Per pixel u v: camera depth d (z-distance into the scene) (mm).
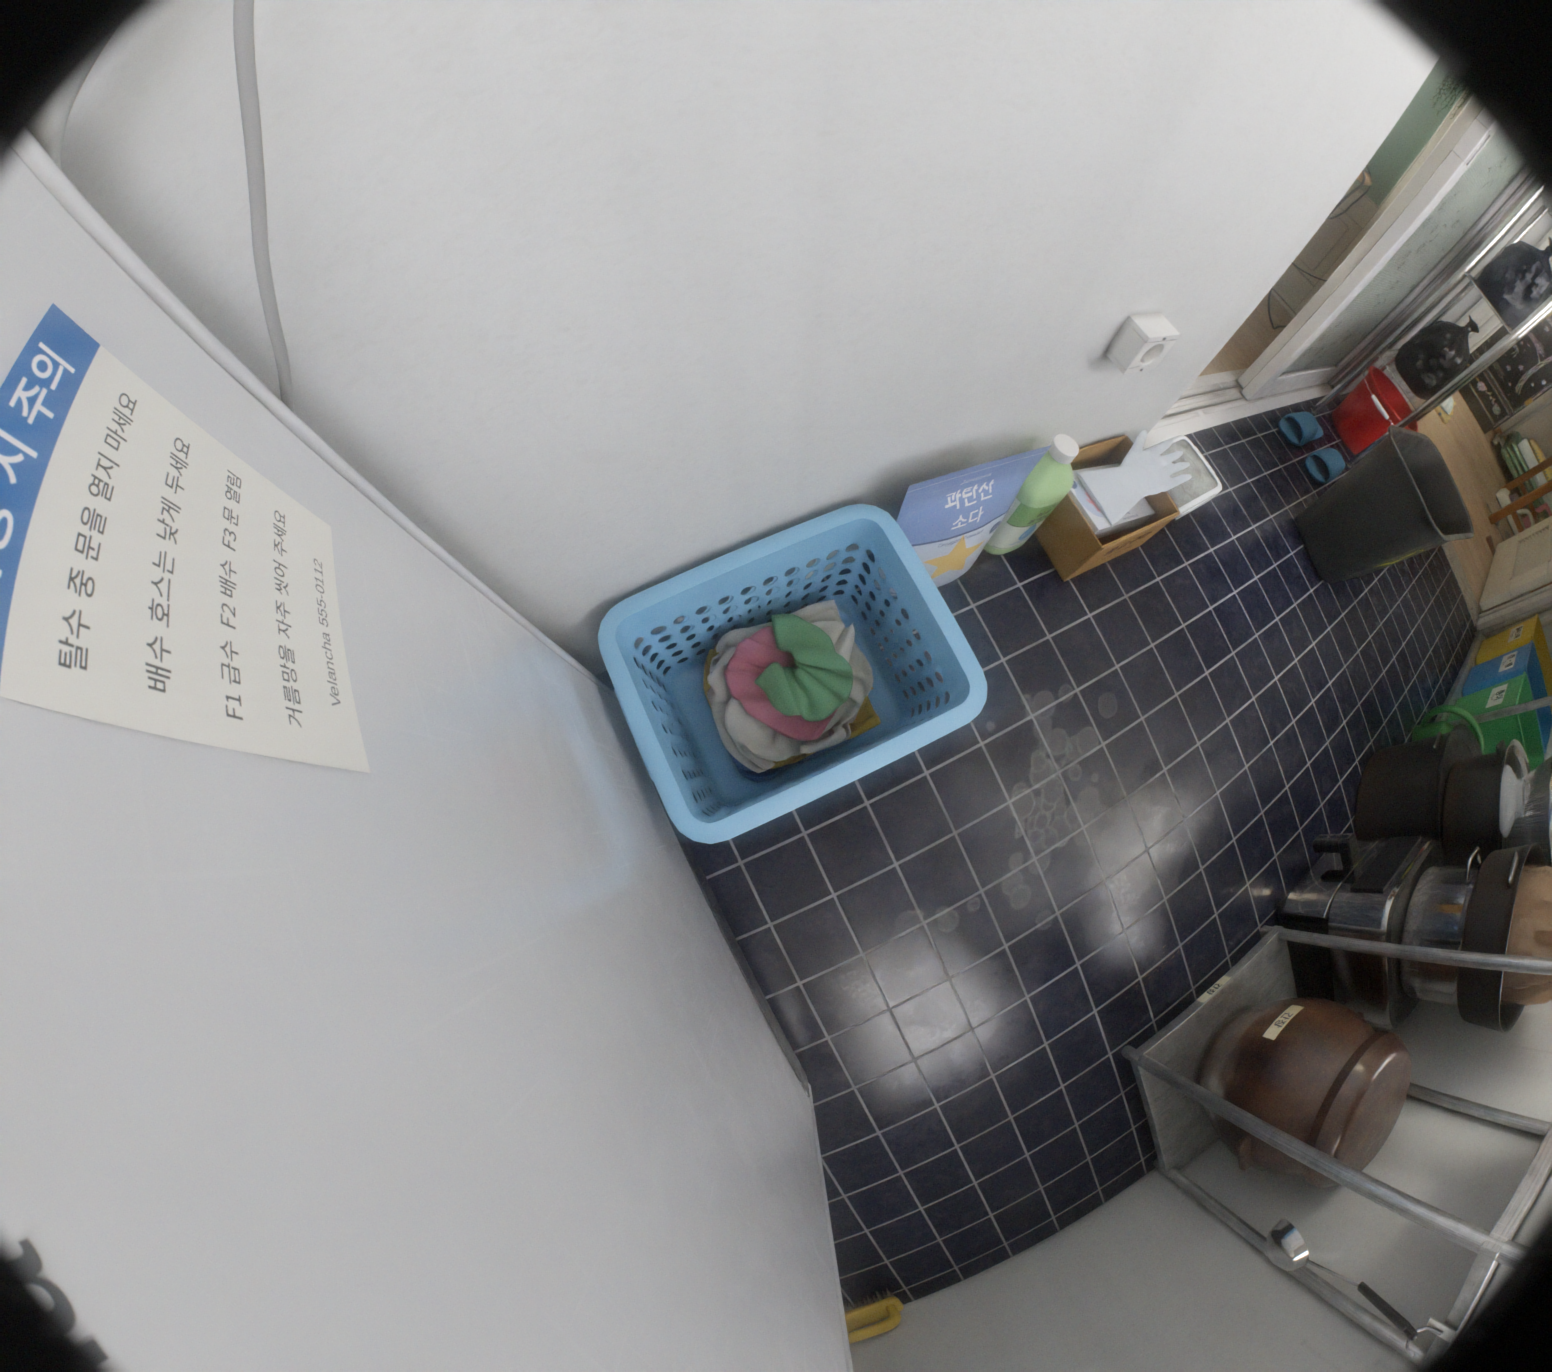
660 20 106
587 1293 100
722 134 179
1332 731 786
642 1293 119
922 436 569
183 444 92
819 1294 234
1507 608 684
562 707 438
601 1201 142
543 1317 79
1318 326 627
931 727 575
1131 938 731
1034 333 435
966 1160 665
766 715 660
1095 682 815
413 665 217
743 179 211
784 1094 498
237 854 87
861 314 352
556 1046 185
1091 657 824
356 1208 63
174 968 57
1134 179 241
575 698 495
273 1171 52
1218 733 793
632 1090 220
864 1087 701
